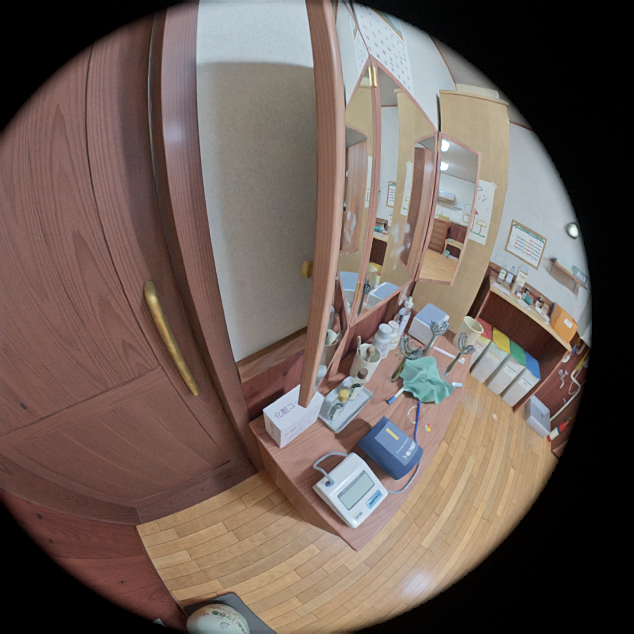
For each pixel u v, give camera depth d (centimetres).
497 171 28.0
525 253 68.3
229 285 28.3
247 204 23.5
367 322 66.4
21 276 14.7
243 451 89.8
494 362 99.5
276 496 81.6
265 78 13.7
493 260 101.7
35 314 18.4
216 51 8.8
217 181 19.8
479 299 123.5
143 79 11.0
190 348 41.1
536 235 51.9
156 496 69.1
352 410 49.4
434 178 38.6
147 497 65.9
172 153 14.4
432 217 46.9
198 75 10.4
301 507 54.3
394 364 60.9
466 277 60.2
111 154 16.0
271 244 28.8
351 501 26.5
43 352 21.2
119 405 35.9
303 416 38.2
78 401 29.5
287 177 24.2
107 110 11.4
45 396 23.2
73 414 28.5
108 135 14.0
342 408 44.1
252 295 31.7
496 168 27.7
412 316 82.0
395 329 55.7
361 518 24.0
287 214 27.6
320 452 41.1
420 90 24.5
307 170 25.2
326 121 8.6
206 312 26.8
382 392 52.8
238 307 31.2
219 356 32.3
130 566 26.9
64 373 25.5
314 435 45.0
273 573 43.9
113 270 25.5
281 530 65.1
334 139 9.2
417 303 88.2
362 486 28.5
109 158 16.2
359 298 39.1
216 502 77.9
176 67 8.1
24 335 17.6
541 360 61.6
